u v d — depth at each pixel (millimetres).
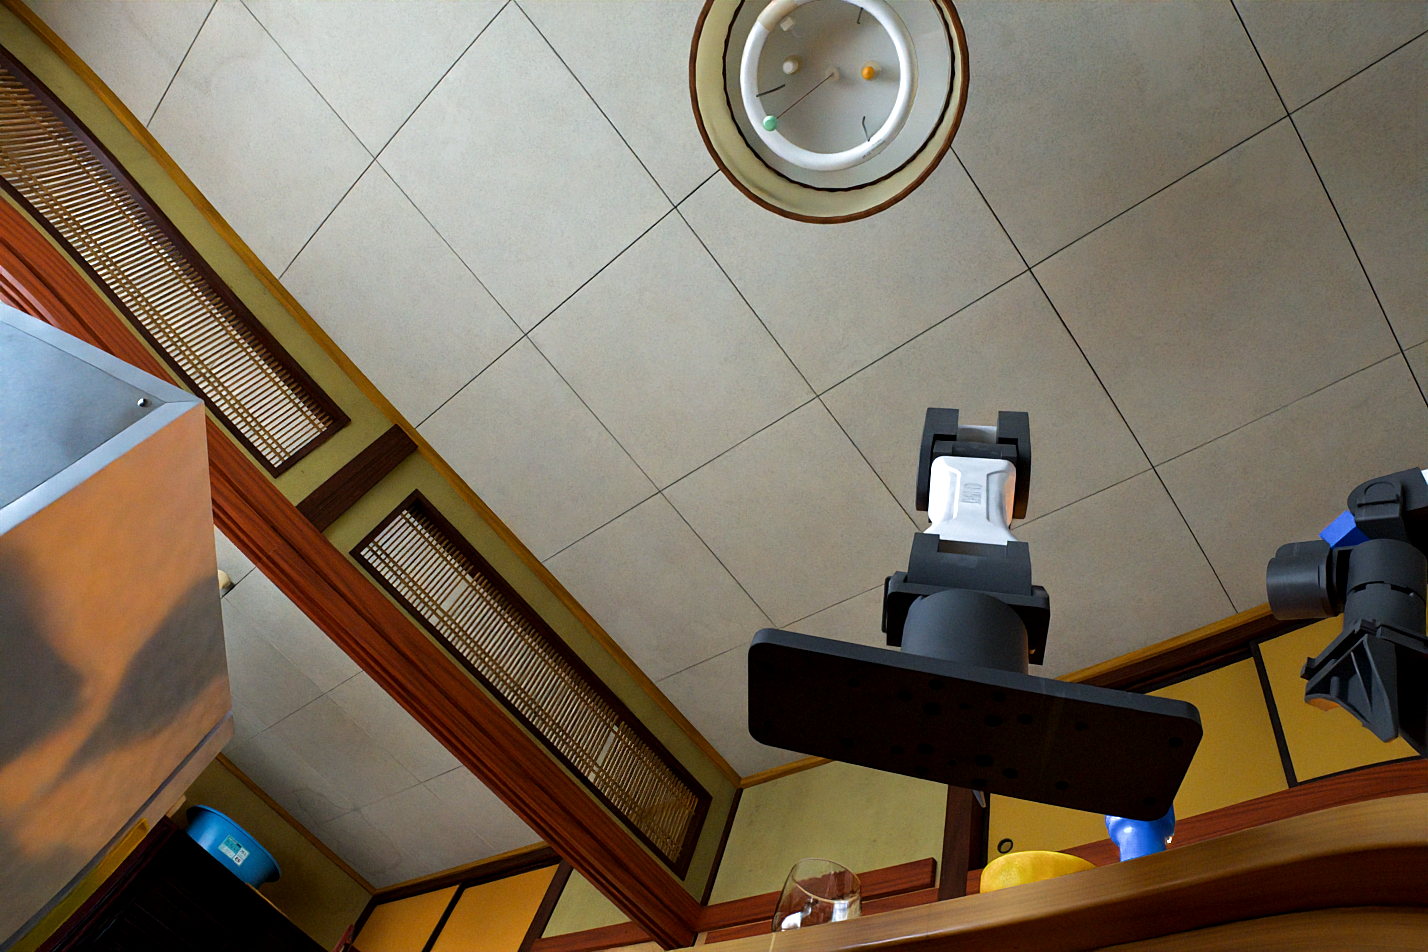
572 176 2113
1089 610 2354
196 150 2388
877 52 1400
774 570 2606
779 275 2096
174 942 3351
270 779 4339
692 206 2066
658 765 3010
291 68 2165
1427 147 1558
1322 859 335
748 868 2799
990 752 387
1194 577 2204
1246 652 2184
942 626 406
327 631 2313
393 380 2640
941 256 1958
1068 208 1822
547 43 1954
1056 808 2229
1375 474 1909
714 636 2833
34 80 2217
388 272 2429
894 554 2444
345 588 2295
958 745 390
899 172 1502
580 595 2915
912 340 2087
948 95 1416
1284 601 715
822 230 2006
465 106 2093
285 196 2388
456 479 2759
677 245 2131
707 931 2687
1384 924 332
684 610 2809
